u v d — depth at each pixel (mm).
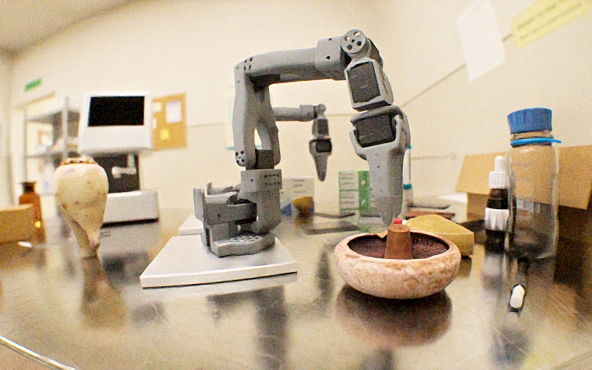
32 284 188
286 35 1761
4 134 1986
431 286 153
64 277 217
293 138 1801
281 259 262
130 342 130
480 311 137
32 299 160
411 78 1305
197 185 1876
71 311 154
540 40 431
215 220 290
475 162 419
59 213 2020
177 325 156
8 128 2035
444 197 709
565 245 203
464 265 217
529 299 133
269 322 163
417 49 1168
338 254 203
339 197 648
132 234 440
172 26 1825
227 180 1855
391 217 187
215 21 1796
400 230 199
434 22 943
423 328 135
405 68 1365
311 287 217
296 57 236
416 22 1113
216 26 1797
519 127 207
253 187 290
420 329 135
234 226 313
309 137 1792
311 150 558
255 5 1764
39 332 119
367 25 1707
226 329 154
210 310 179
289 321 163
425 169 1254
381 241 254
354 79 195
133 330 143
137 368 107
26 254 278
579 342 78
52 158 1722
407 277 155
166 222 566
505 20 535
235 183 1852
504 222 255
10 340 102
